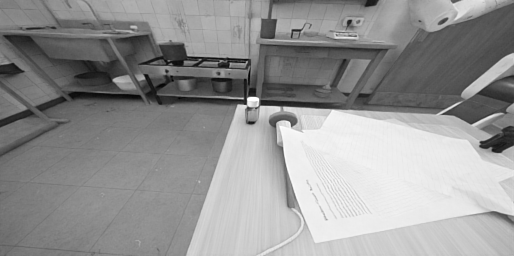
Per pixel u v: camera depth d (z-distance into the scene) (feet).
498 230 0.672
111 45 4.423
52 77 5.681
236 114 1.414
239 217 0.686
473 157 1.004
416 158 0.995
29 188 3.072
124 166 3.581
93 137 4.382
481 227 0.680
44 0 5.232
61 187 3.109
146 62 5.112
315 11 5.001
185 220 2.673
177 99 6.517
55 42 4.594
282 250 0.592
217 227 0.651
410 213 0.718
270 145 1.081
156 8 5.205
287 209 0.721
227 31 5.586
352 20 5.015
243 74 4.855
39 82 5.360
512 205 0.730
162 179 3.326
